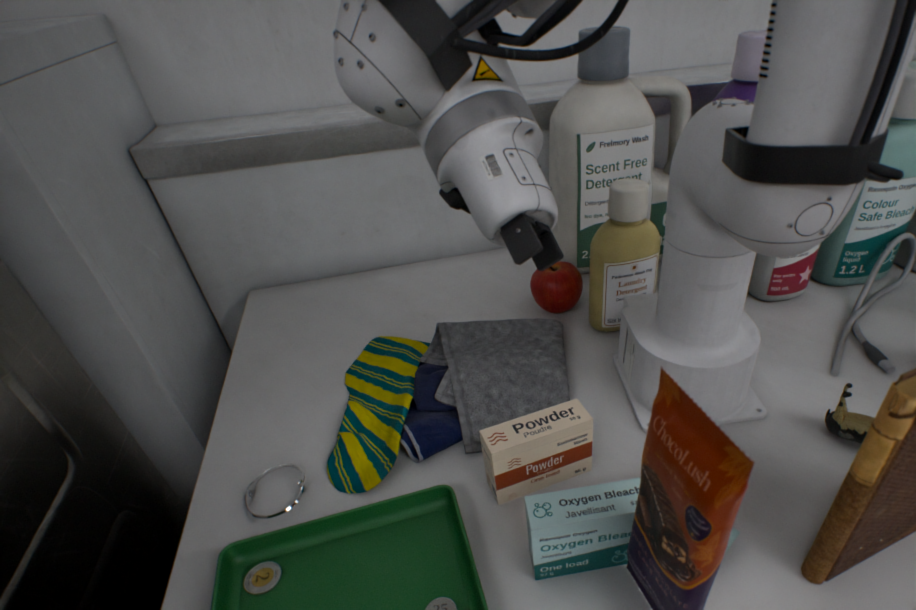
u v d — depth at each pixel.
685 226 0.444
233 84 0.753
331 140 0.707
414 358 0.616
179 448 0.679
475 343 0.625
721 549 0.291
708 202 0.382
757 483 0.476
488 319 0.706
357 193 0.762
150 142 0.681
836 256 0.703
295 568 0.426
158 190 0.693
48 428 0.482
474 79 0.330
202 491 0.499
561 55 0.331
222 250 0.759
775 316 0.681
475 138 0.325
